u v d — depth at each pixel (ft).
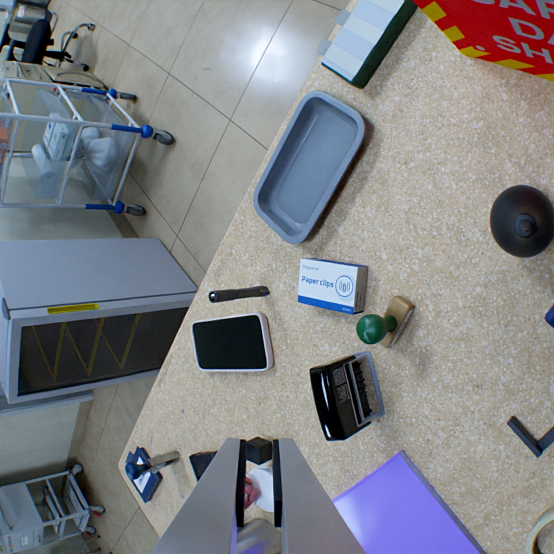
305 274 1.587
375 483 1.446
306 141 1.629
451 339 1.282
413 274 1.369
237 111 5.555
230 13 5.573
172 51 6.578
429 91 1.272
